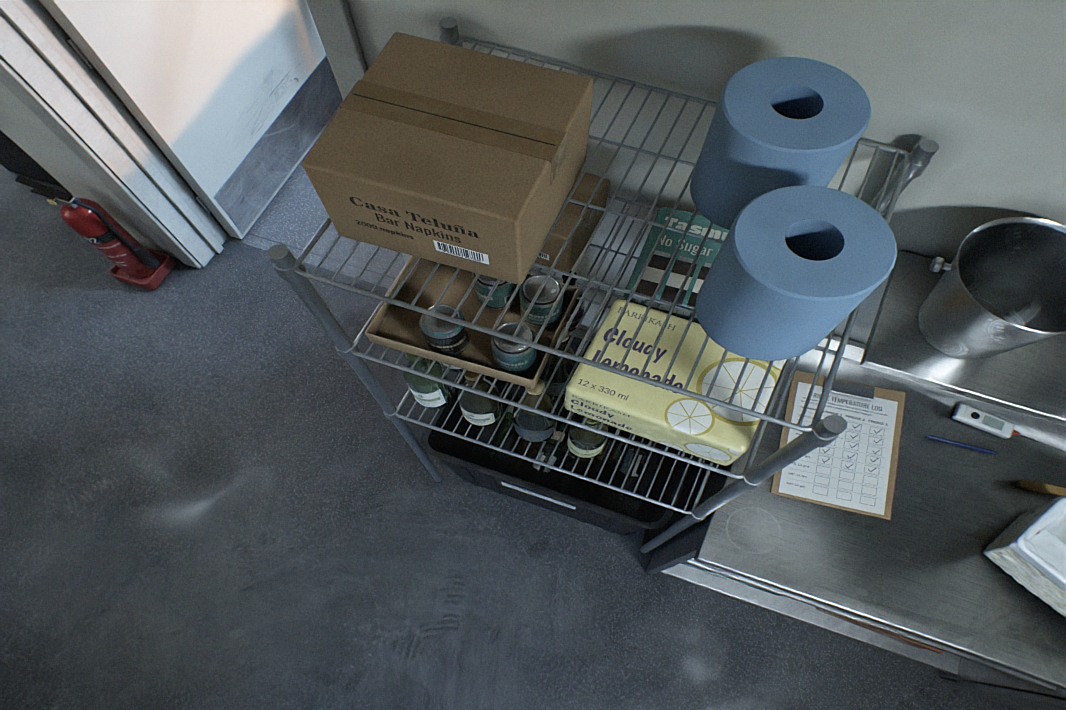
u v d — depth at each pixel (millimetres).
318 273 2810
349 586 2328
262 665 2230
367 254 2848
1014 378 1200
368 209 892
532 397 1384
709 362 1137
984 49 903
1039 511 1484
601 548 2383
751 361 1138
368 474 2480
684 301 1183
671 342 1151
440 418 1959
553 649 2255
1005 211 1141
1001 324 1039
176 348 2671
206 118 2407
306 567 2351
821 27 949
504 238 853
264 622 2281
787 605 2222
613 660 2244
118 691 2199
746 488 1194
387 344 1253
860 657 2254
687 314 1204
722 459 1144
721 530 1539
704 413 1101
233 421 2556
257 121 2657
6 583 2326
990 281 1221
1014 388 1193
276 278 2798
